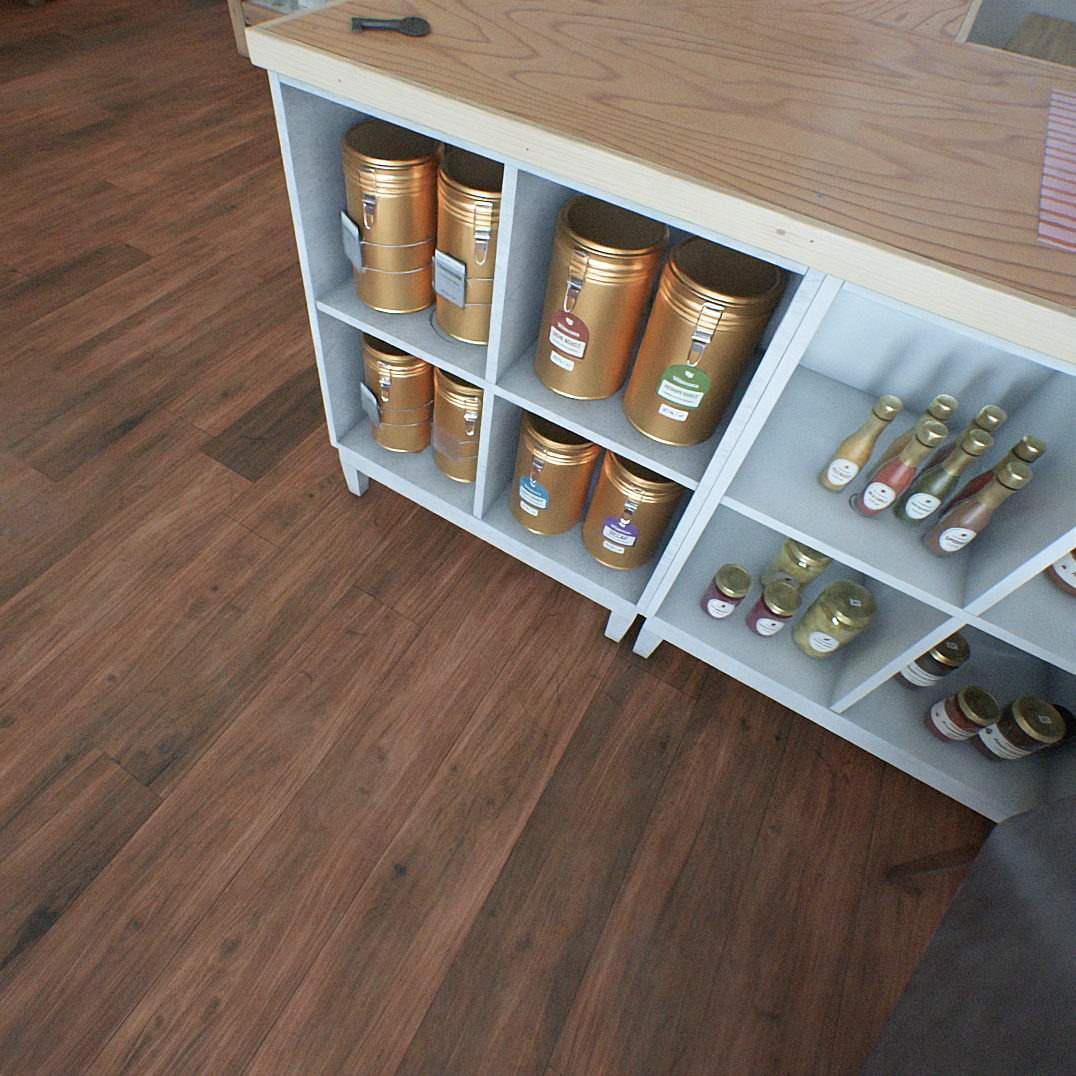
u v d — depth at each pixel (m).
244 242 2.242
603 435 1.007
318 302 1.154
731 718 1.332
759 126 0.779
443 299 1.083
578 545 1.329
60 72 2.960
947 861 1.026
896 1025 0.765
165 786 1.157
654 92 0.817
